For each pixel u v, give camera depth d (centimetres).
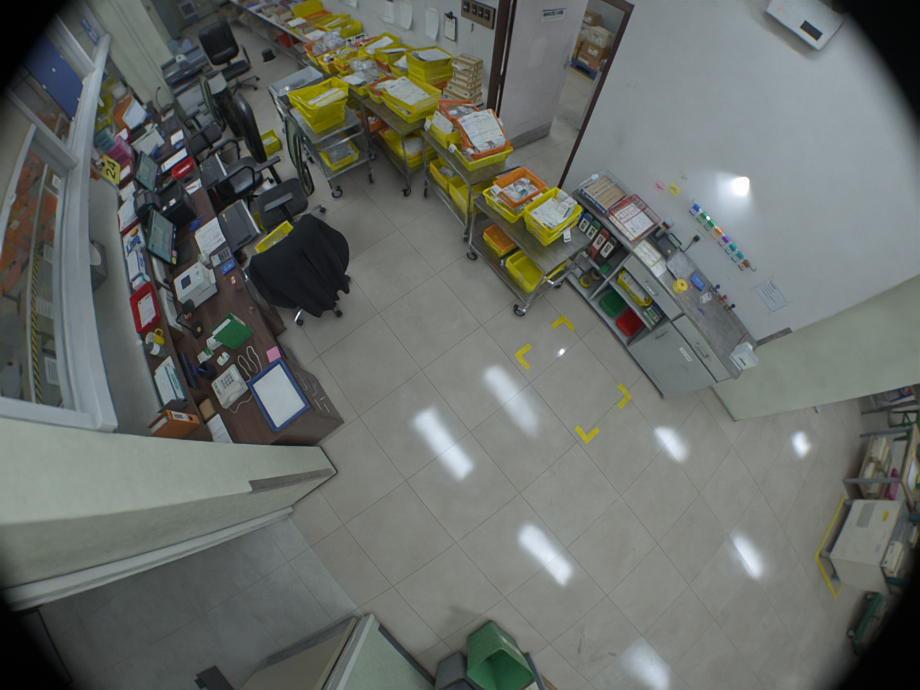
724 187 140.1
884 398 214.1
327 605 198.4
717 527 217.6
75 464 46.0
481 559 214.5
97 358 67.3
